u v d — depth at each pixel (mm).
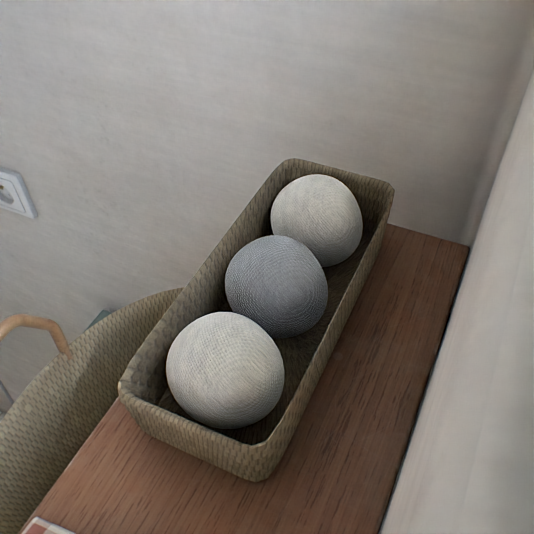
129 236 788
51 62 617
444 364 204
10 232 936
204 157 615
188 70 543
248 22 480
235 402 312
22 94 676
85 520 328
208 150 605
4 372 1510
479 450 106
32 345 1269
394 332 416
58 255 919
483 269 153
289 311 359
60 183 772
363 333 416
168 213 713
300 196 407
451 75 436
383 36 438
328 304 426
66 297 1016
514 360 119
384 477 342
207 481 342
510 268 140
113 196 739
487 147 464
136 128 631
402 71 450
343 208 404
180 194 677
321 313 381
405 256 469
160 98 584
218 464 332
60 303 1045
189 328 332
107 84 603
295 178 471
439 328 418
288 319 362
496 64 415
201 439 301
